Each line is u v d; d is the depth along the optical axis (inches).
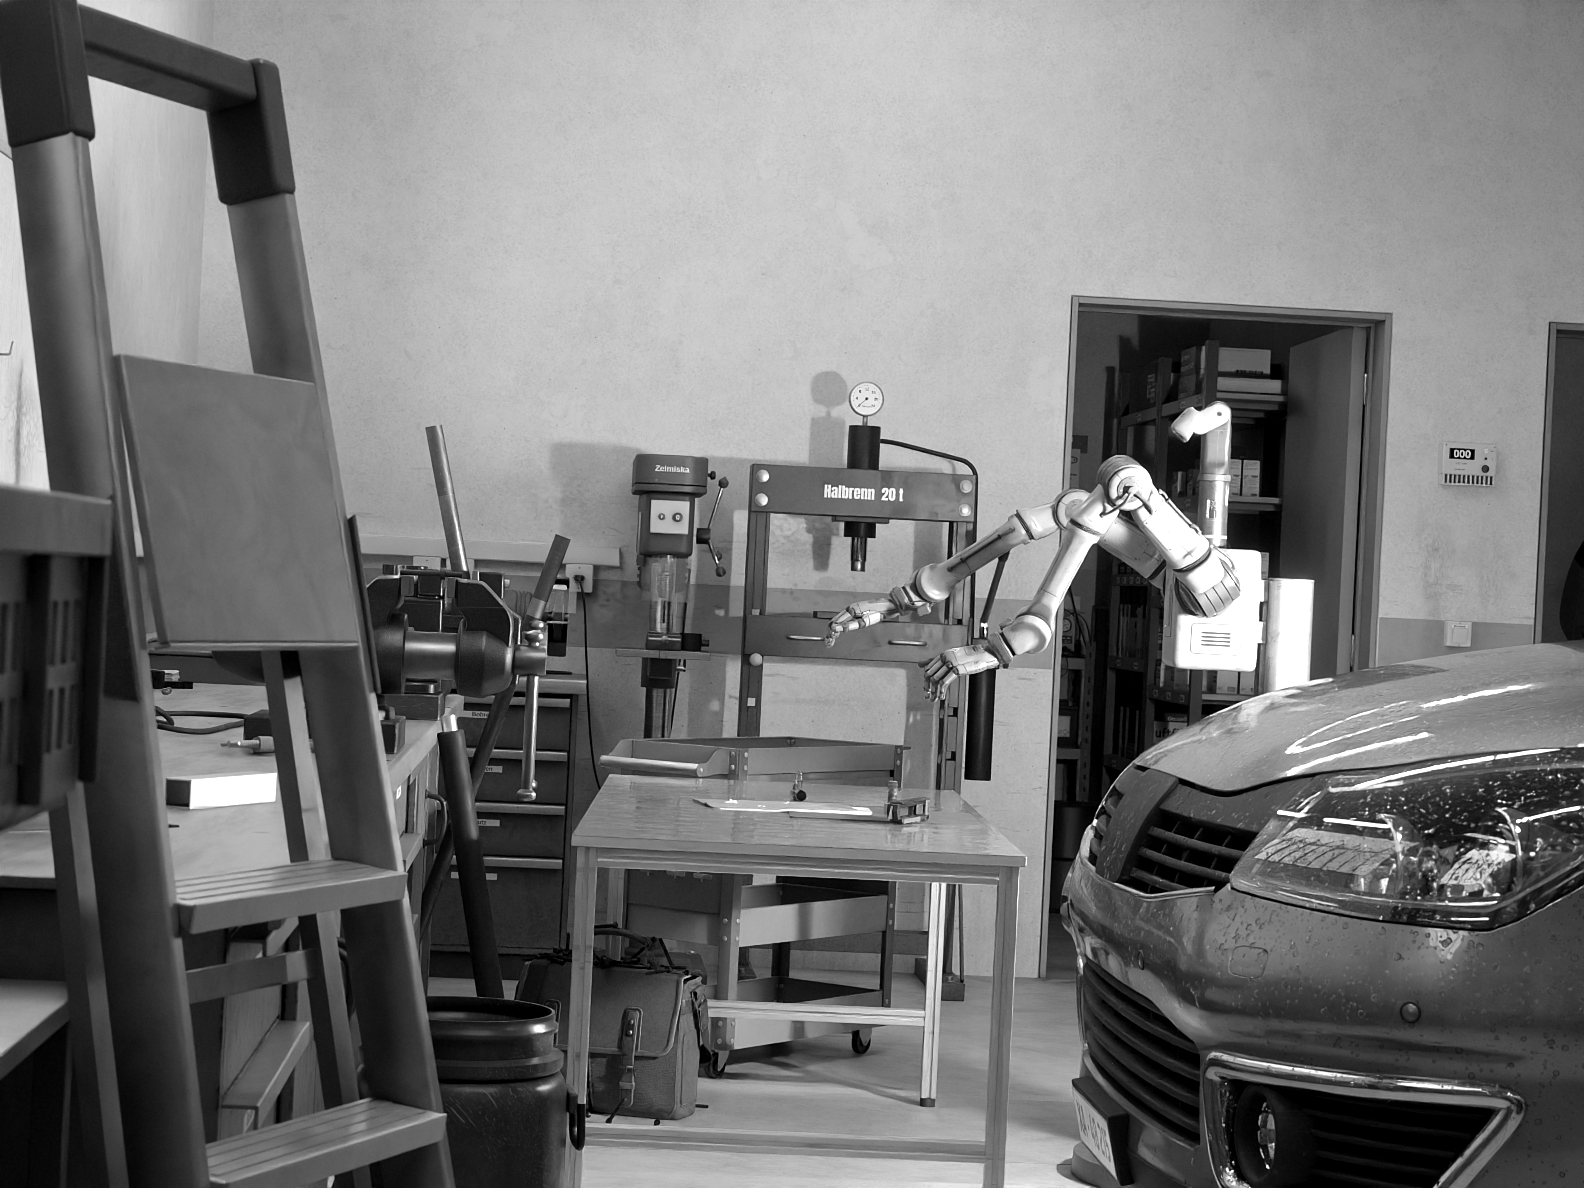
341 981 116.37
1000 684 379.64
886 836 225.16
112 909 100.59
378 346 374.25
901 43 378.38
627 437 376.36
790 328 377.64
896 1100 283.28
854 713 378.43
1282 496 464.11
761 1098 280.76
